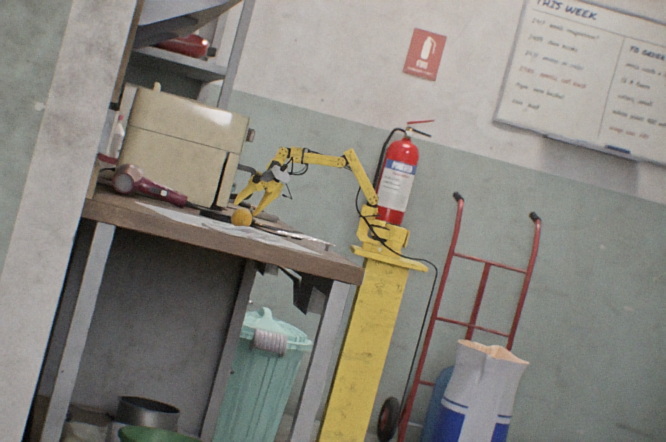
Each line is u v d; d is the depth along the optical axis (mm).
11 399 3158
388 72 6703
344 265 3369
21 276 3145
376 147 6717
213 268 4914
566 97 6821
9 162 3125
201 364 4929
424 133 6636
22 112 3123
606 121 6857
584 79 6828
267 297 6688
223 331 4932
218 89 6594
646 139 6891
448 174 6775
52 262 3152
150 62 6076
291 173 3577
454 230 6535
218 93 6596
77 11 3126
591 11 6812
